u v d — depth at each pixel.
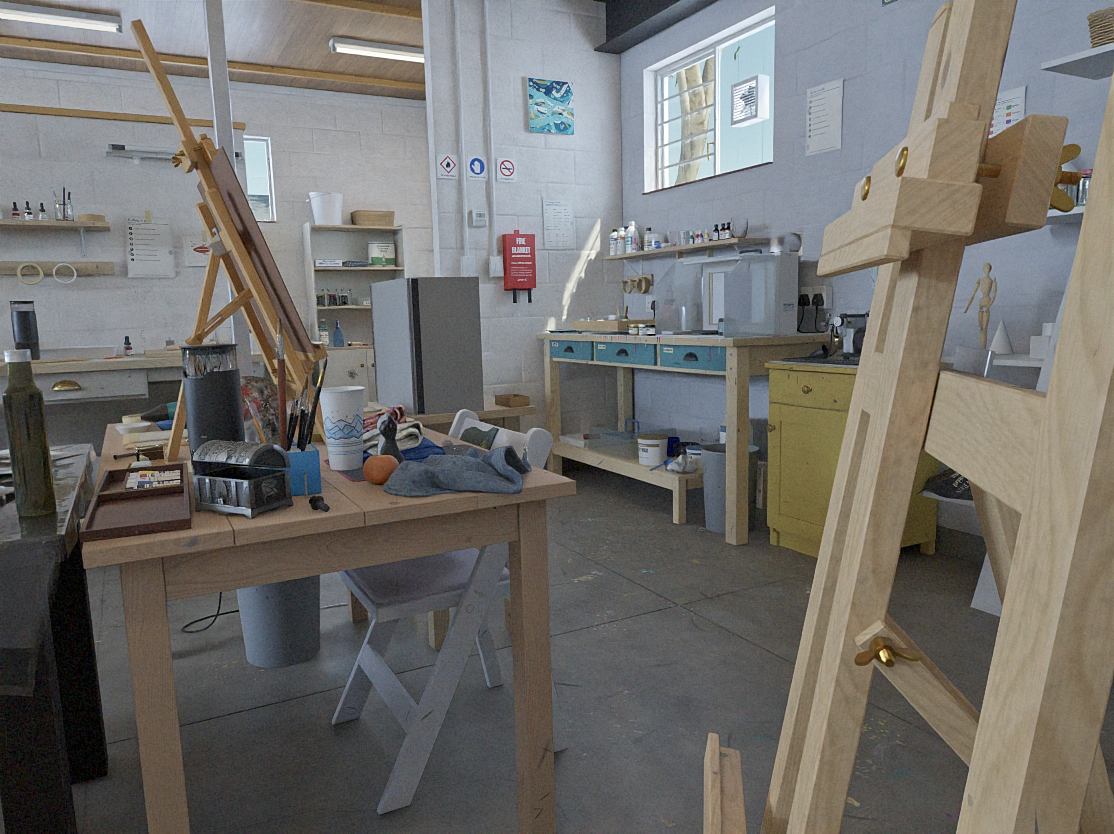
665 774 1.769
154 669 1.149
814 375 3.111
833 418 3.047
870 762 1.793
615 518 3.944
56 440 3.840
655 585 2.976
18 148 3.637
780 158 3.833
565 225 4.877
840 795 0.439
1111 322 0.237
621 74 4.943
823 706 0.444
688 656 2.364
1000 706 0.270
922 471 3.160
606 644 2.465
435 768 1.818
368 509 1.233
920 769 1.761
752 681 2.195
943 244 0.388
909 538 3.170
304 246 6.617
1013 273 2.883
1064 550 0.243
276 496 1.240
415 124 6.999
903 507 0.410
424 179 7.094
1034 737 0.246
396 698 1.788
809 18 3.600
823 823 0.444
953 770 1.754
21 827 1.088
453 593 1.726
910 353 0.398
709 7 4.184
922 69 0.542
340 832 1.602
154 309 3.973
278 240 6.576
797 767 0.639
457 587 1.744
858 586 0.420
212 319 1.749
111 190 3.828
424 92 6.722
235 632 2.642
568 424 5.056
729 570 3.121
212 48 2.388
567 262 4.919
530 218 4.769
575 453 4.642
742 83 4.107
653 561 3.258
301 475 1.339
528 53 4.641
